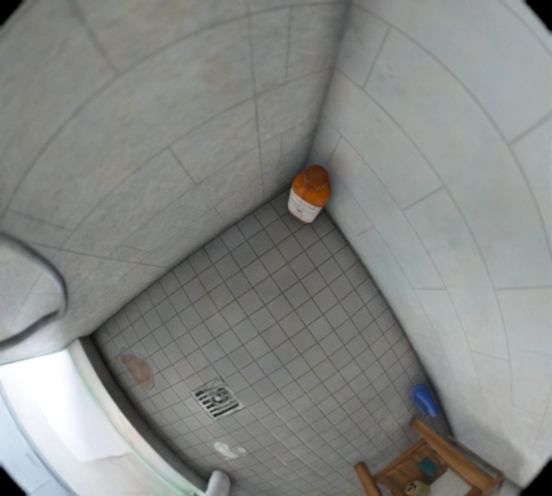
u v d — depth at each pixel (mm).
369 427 459
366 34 140
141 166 191
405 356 496
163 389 476
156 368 486
